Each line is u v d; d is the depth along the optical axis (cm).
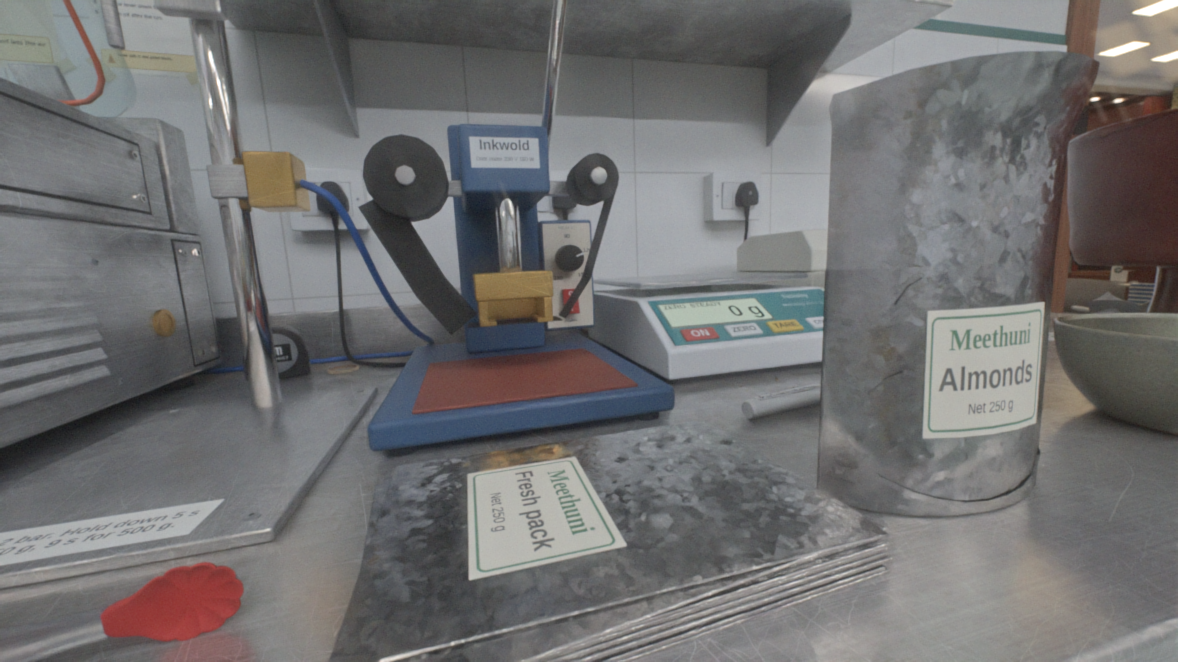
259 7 58.6
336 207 42.6
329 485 28.0
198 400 49.4
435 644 13.5
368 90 68.6
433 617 14.5
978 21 97.4
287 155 39.6
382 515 20.7
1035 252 21.1
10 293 32.9
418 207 37.0
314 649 15.8
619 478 23.2
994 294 20.6
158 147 51.5
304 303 70.3
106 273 41.8
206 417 40.6
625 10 63.4
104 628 15.4
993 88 18.5
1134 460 26.4
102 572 20.5
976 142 19.5
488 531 19.0
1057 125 20.2
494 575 16.3
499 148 37.9
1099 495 22.9
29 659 14.8
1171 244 37.4
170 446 33.8
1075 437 29.8
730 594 15.6
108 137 43.3
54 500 26.1
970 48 97.1
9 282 32.7
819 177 91.6
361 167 69.8
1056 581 17.3
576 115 77.3
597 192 40.7
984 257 20.3
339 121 68.2
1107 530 20.2
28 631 14.6
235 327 65.4
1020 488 22.3
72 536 22.1
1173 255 37.4
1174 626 15.2
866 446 22.1
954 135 19.4
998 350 20.9
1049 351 53.3
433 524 19.8
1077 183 44.4
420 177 36.7
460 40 69.5
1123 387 29.9
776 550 17.0
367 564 17.3
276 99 65.7
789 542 17.4
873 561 17.9
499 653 13.2
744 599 16.0
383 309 70.3
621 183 81.0
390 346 71.3
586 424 36.5
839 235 21.4
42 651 15.0
